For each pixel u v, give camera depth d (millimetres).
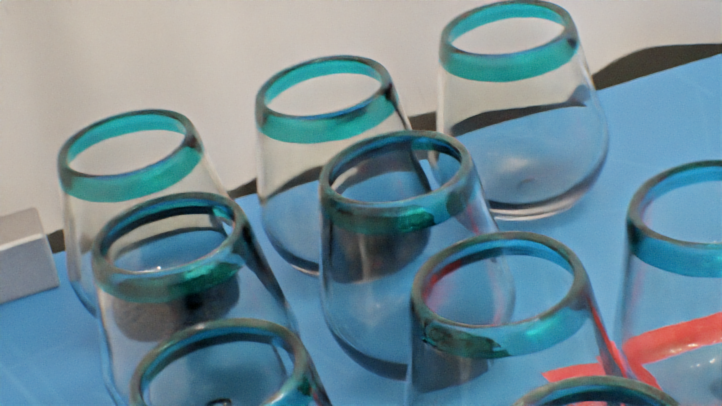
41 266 868
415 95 972
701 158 879
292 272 851
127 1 866
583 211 853
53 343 831
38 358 821
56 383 800
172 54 887
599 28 976
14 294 871
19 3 858
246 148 935
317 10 922
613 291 786
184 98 901
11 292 870
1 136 888
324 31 931
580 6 956
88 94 887
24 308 865
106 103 891
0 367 820
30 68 878
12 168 900
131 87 891
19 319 856
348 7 933
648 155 892
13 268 863
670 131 910
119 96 891
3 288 867
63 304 862
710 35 992
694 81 956
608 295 784
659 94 950
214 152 923
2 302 871
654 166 881
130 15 871
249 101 925
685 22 991
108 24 869
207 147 920
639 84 964
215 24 892
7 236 863
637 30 997
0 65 872
